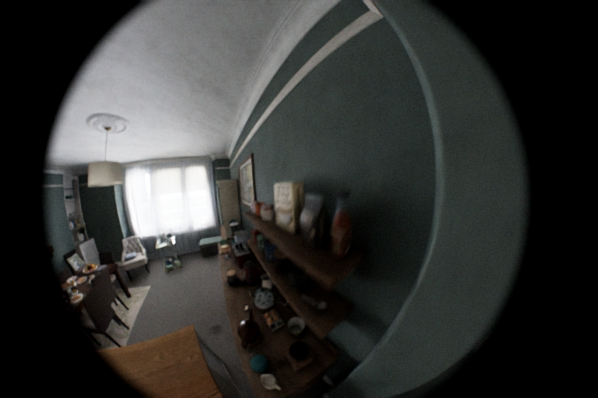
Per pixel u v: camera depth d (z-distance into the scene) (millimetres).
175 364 237
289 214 546
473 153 66
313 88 438
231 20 286
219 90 883
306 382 274
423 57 73
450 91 66
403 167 239
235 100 1089
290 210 536
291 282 523
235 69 680
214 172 3338
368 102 275
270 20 327
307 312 382
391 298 262
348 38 231
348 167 381
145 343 258
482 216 61
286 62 556
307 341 526
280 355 441
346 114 346
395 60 165
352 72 281
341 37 242
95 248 1152
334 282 246
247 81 838
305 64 410
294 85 530
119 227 1722
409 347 110
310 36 356
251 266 1077
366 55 220
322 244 399
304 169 578
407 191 238
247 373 317
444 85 70
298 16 293
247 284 1063
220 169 3216
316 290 493
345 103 338
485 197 57
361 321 344
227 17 261
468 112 55
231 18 273
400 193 253
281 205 595
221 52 494
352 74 283
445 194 111
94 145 653
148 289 1380
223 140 2210
